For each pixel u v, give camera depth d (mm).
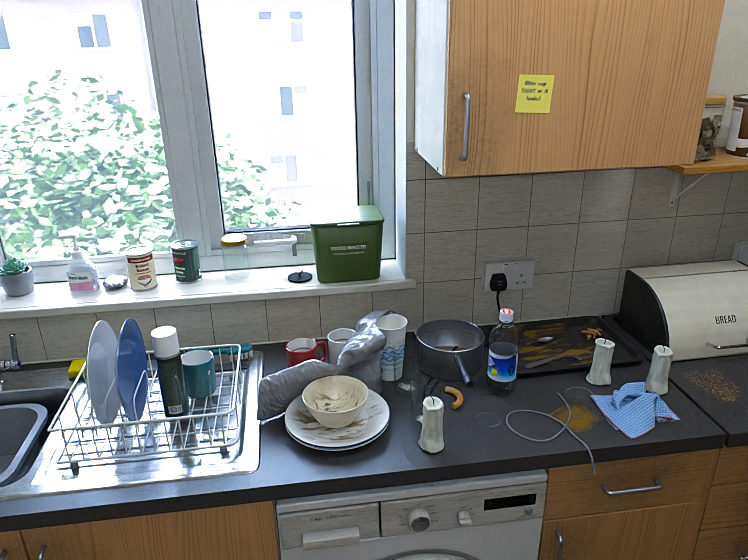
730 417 1412
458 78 1242
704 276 1726
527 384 1552
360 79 1702
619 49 1266
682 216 1809
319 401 1427
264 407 1405
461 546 1392
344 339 1653
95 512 1194
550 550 1451
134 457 1324
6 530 1180
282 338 1775
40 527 1189
